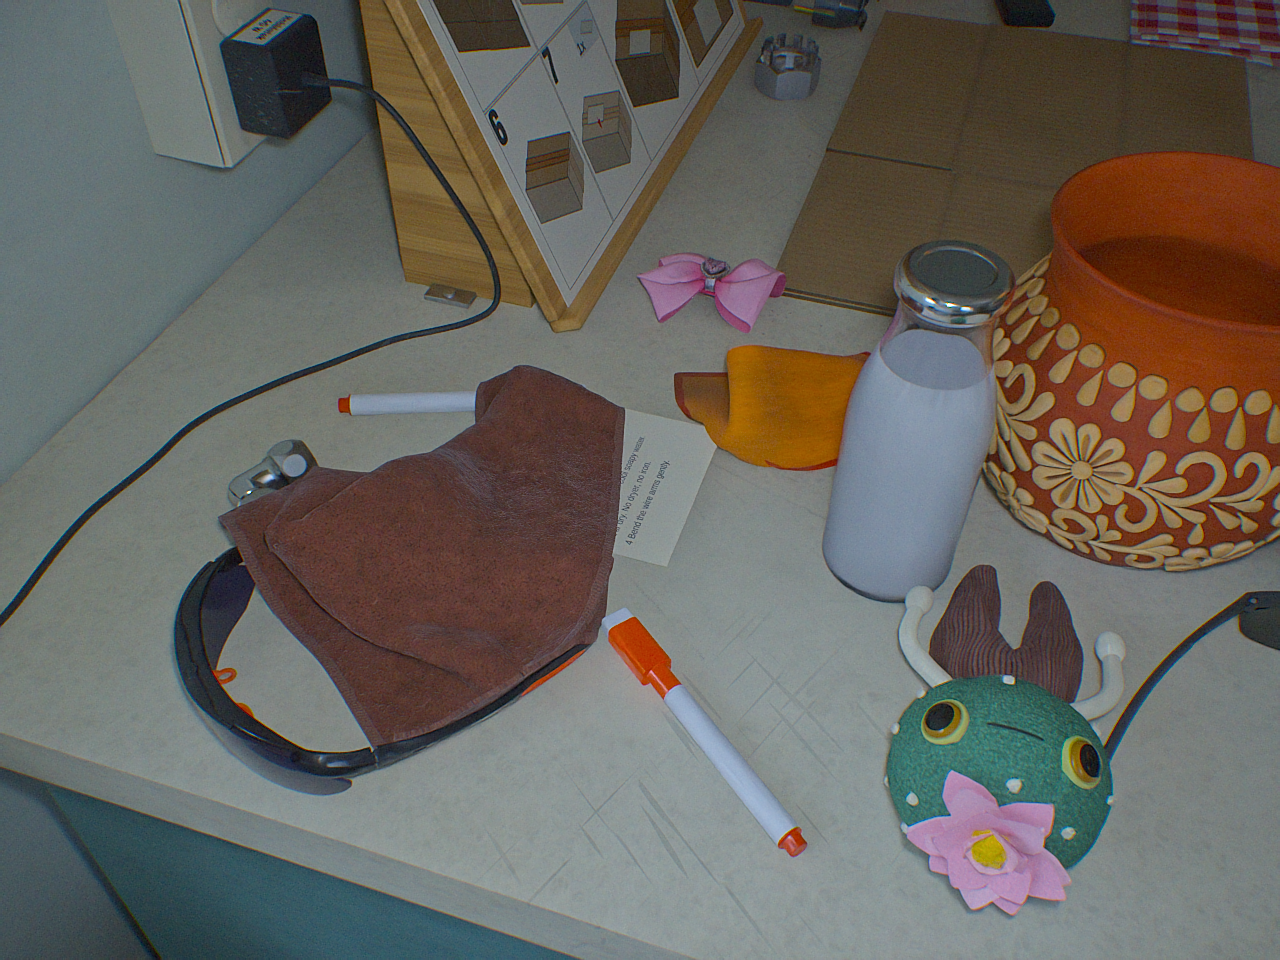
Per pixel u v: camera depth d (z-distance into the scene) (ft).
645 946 1.401
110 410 2.064
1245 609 1.627
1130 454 1.555
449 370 2.158
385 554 1.674
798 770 1.561
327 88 2.111
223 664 1.673
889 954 1.385
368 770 1.465
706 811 1.515
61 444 1.999
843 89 2.996
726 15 3.044
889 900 1.433
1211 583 1.810
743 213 2.564
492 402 1.989
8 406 1.915
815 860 1.469
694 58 2.842
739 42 3.063
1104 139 2.770
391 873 1.498
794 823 1.467
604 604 1.749
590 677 1.664
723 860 1.467
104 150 1.990
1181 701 1.651
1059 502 1.644
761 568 1.818
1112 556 1.720
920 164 2.686
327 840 1.491
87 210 1.983
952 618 1.653
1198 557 1.639
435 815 1.506
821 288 2.322
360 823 1.497
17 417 1.940
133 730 1.593
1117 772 1.567
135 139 2.055
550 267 2.181
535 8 2.207
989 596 1.693
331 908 1.846
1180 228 1.768
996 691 1.385
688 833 1.492
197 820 1.586
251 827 1.542
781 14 3.323
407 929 1.803
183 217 2.228
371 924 1.838
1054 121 2.832
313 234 2.478
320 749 1.574
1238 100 2.915
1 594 1.761
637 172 2.526
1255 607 1.622
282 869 1.797
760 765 1.565
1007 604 1.773
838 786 1.544
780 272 2.280
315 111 2.090
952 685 1.428
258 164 2.420
